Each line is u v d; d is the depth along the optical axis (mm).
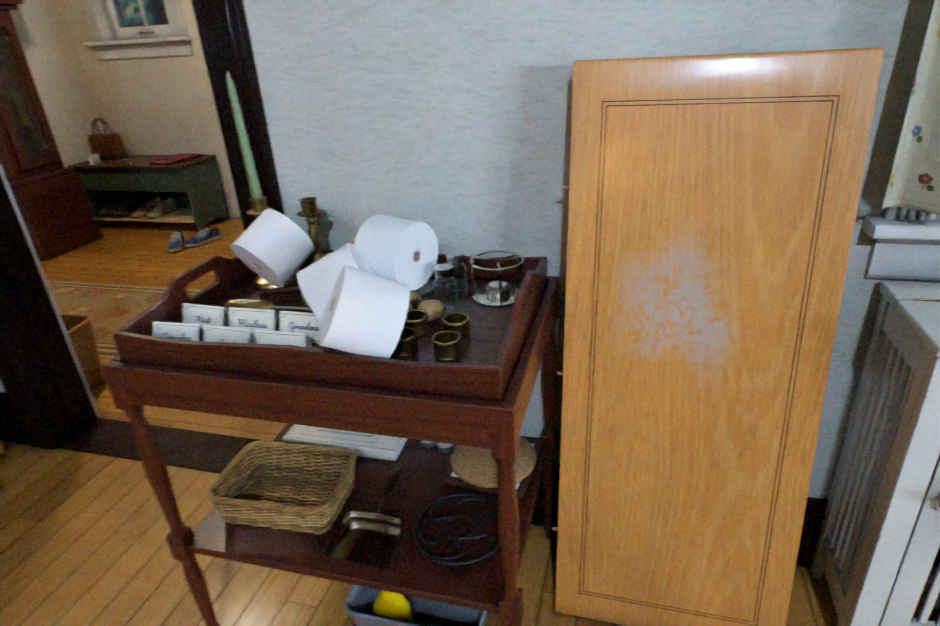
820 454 1283
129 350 991
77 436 2025
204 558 1523
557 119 1124
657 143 995
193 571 1205
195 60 3962
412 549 1132
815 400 1045
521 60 1096
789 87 923
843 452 1227
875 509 1057
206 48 1230
